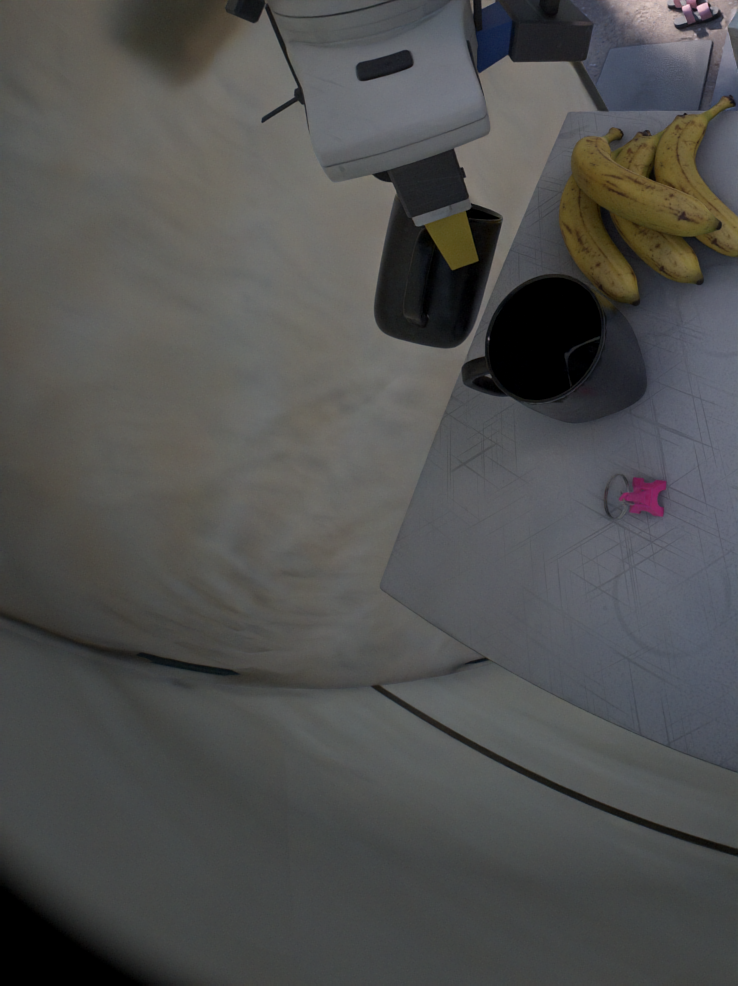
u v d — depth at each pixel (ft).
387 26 0.586
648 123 1.647
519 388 0.981
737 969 0.321
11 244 0.590
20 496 0.544
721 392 1.065
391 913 0.320
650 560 0.888
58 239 0.672
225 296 0.993
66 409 0.645
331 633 1.128
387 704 1.123
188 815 0.328
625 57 6.479
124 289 0.794
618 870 0.596
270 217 1.102
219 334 0.972
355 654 1.184
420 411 1.564
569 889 0.498
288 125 1.160
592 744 1.246
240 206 1.028
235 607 0.883
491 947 0.308
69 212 0.697
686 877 0.602
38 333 0.622
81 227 0.714
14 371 0.571
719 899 0.528
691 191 1.285
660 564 0.878
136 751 0.394
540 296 1.072
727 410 1.036
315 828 0.450
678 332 1.188
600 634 0.817
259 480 1.023
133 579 0.686
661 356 1.165
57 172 0.685
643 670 0.752
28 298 0.611
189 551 0.817
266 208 1.091
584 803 0.876
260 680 0.877
